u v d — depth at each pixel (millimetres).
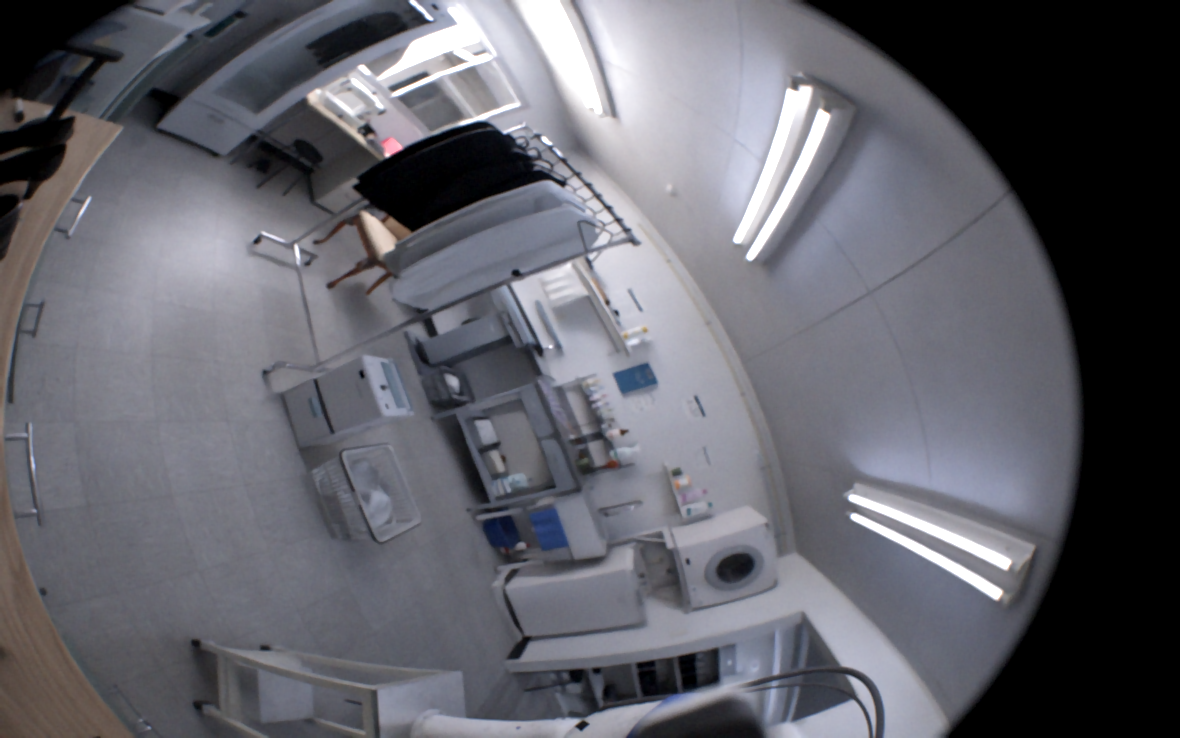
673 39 444
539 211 1141
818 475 1626
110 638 529
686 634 1807
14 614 106
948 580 379
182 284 1232
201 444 1147
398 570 1795
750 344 2074
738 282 1774
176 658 668
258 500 1279
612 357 2837
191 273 1286
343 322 2294
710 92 651
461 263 1277
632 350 2772
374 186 1325
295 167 2344
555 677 2454
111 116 507
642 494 2742
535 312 3080
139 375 983
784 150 601
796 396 1678
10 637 84
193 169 1317
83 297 786
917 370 597
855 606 1095
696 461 2574
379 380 1448
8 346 182
